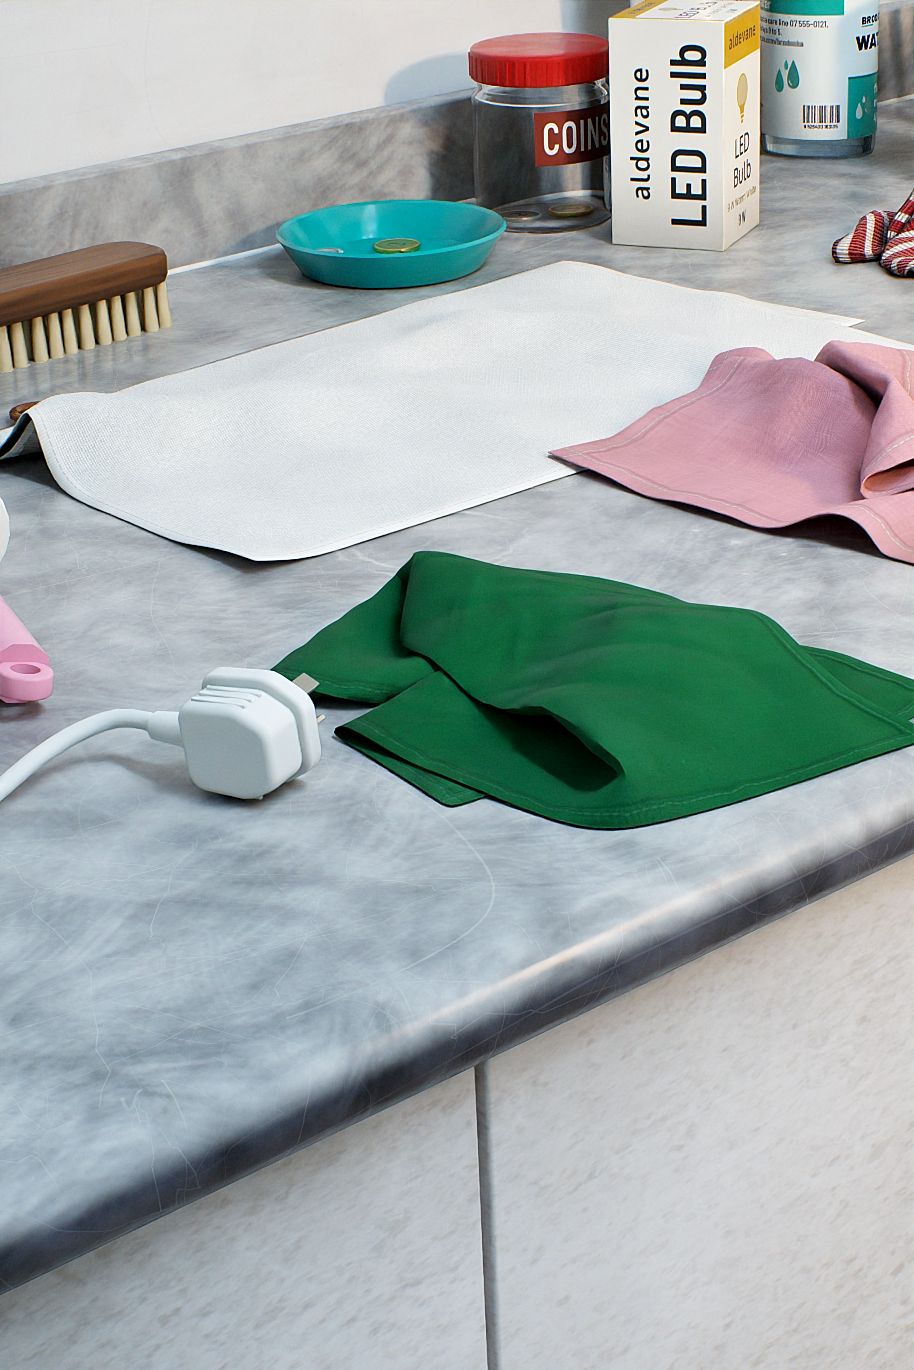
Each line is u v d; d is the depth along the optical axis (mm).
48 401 1110
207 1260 712
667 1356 857
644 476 1080
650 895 765
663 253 1416
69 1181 649
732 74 1390
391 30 1496
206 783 825
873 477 1051
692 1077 825
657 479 1078
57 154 1379
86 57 1374
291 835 802
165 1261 702
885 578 975
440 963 728
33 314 1258
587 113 1441
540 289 1351
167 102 1413
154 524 1055
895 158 1599
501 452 1114
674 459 1101
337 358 1228
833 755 834
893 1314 936
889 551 994
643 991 799
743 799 810
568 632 889
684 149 1401
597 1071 795
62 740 840
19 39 1346
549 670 869
